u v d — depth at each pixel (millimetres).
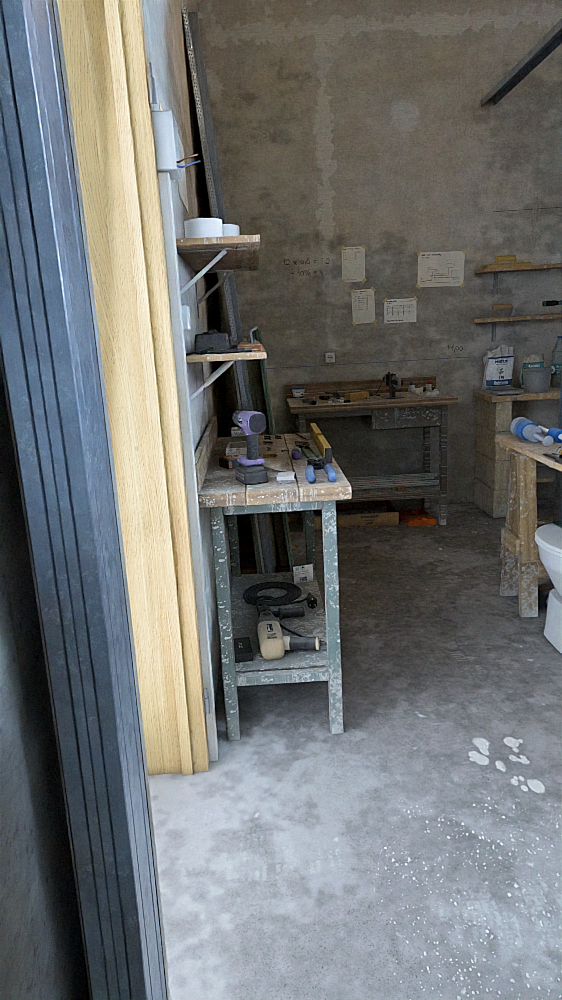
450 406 4515
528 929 1440
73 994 654
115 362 1691
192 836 1738
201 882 1596
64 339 470
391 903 1514
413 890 1544
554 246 4290
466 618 2891
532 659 2526
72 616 521
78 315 498
